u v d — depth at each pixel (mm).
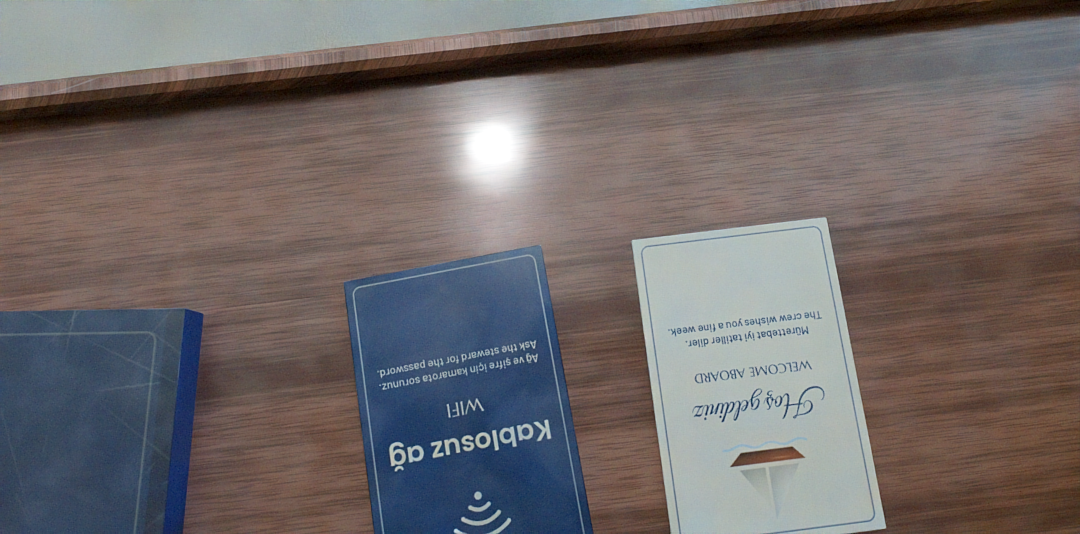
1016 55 499
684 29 481
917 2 485
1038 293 465
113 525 414
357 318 459
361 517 436
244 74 471
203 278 465
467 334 457
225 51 1420
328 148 484
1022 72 496
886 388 452
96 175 479
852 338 459
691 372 453
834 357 455
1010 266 469
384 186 478
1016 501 439
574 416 448
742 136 486
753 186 479
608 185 479
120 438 424
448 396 449
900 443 446
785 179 480
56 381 430
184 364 437
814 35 502
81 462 421
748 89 493
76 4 1440
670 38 485
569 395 451
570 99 491
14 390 429
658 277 465
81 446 423
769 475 440
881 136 486
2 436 424
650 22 479
